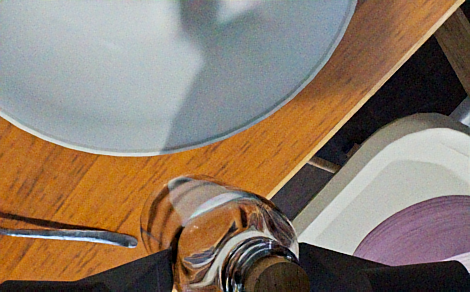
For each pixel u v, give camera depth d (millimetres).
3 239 373
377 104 1374
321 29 252
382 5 314
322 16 252
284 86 262
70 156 341
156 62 285
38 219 367
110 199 367
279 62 267
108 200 367
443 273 121
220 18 282
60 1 266
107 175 355
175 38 285
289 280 164
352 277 145
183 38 285
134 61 283
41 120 252
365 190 417
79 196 361
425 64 1325
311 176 1482
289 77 262
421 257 408
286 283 164
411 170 413
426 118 382
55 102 261
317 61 252
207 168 365
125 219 380
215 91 278
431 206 430
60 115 259
